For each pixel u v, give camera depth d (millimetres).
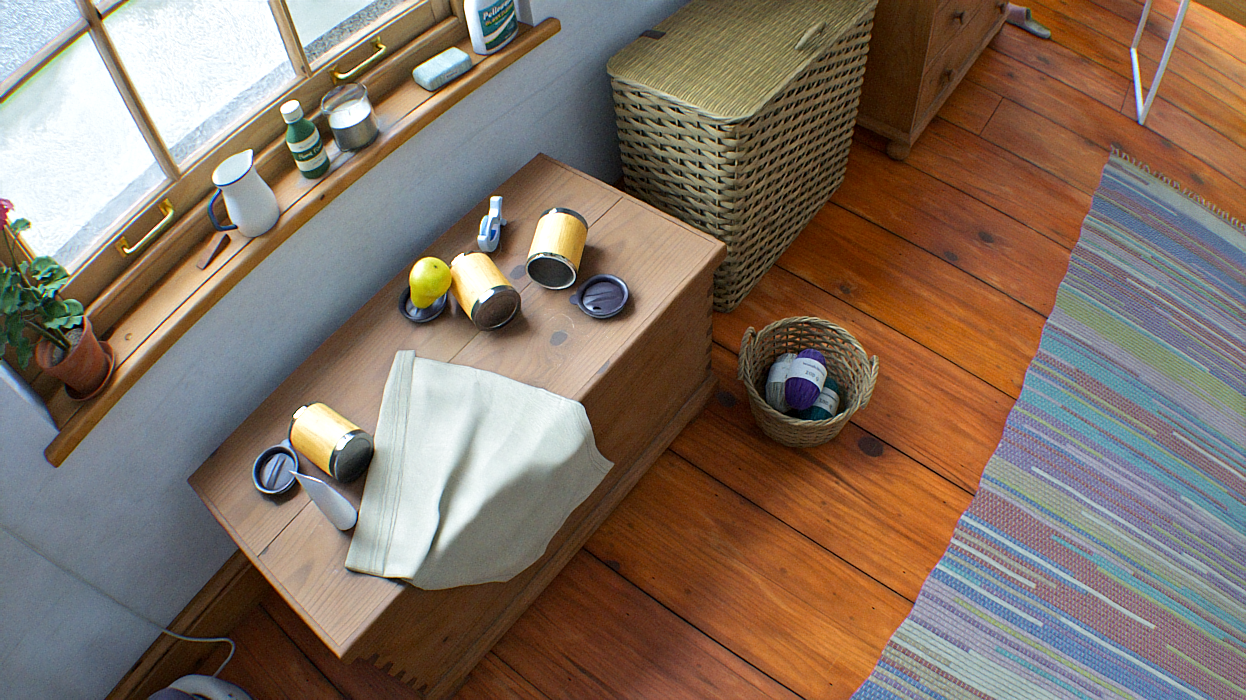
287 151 1181
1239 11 1651
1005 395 1668
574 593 1490
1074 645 1309
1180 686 1205
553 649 1425
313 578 1015
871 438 1638
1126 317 1758
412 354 1219
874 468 1596
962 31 2000
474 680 1393
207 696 1168
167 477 1161
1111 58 2459
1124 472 1514
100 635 1138
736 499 1583
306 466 1121
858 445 1631
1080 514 1473
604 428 1326
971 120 2230
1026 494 1518
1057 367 1691
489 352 1220
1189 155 2129
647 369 1350
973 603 1396
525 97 1472
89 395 950
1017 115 2245
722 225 1605
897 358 1749
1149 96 2105
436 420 1144
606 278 1267
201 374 1139
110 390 959
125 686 1227
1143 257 1871
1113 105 2282
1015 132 2195
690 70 1426
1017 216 1985
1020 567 1425
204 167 1073
